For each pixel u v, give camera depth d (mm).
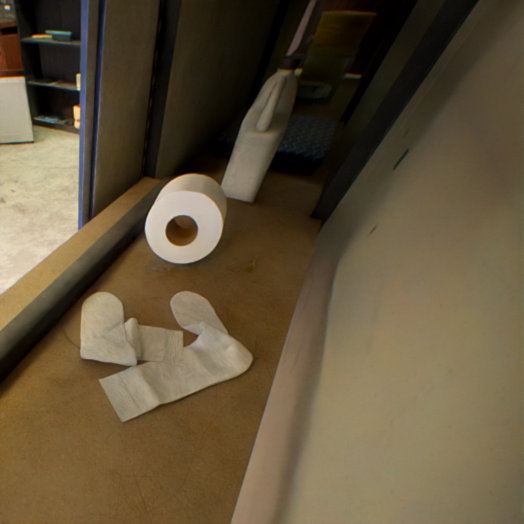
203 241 487
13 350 370
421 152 443
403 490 191
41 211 2436
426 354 231
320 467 293
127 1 458
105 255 493
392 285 332
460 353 201
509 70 319
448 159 352
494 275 206
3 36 3080
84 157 583
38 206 2488
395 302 309
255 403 364
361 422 266
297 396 438
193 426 345
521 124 257
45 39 3165
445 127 405
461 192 293
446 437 181
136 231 569
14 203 2521
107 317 451
